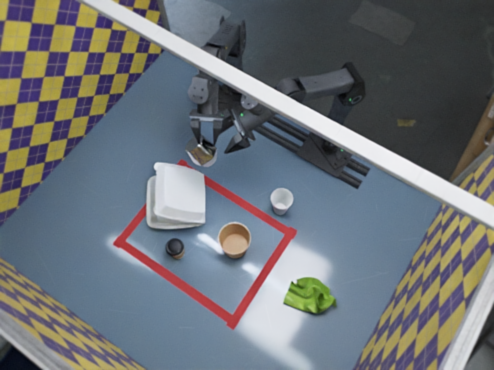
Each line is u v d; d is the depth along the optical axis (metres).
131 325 1.537
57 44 1.454
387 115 2.874
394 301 1.465
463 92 2.933
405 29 3.150
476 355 1.521
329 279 1.587
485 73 2.989
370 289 1.572
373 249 1.628
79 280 1.602
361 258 1.616
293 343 1.505
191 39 3.150
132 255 1.635
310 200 1.709
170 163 1.783
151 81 1.943
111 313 1.554
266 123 1.850
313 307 1.510
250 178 1.751
